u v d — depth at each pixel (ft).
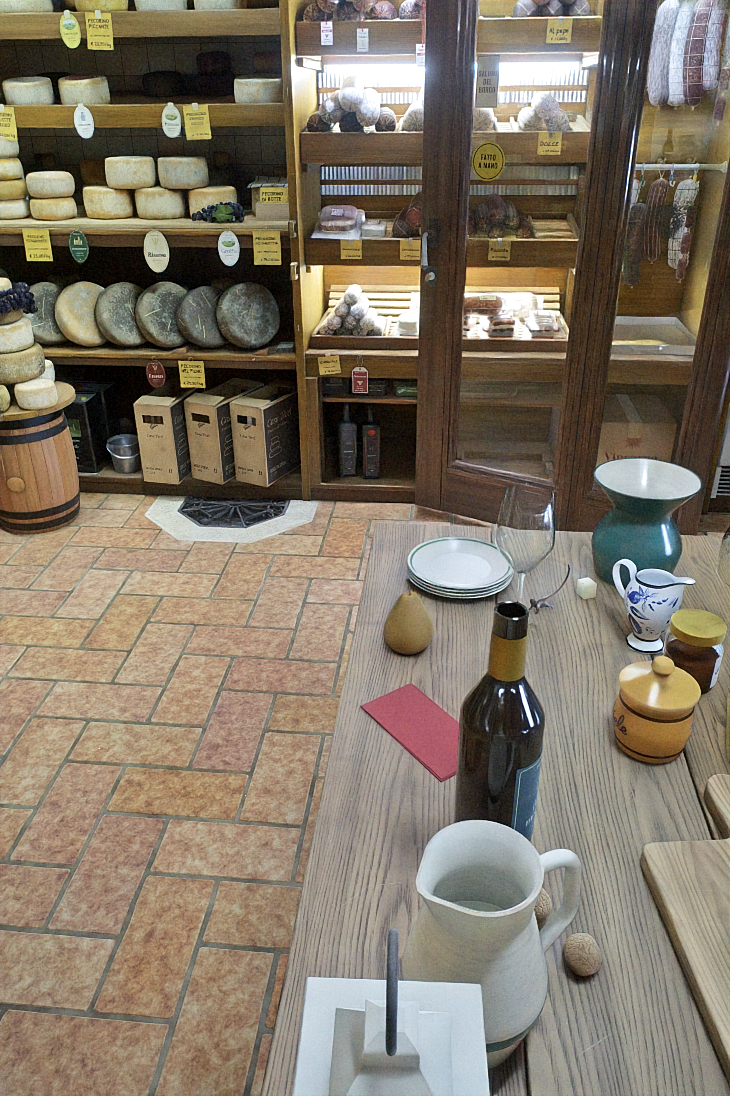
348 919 2.549
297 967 2.410
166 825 6.168
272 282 11.055
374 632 3.908
